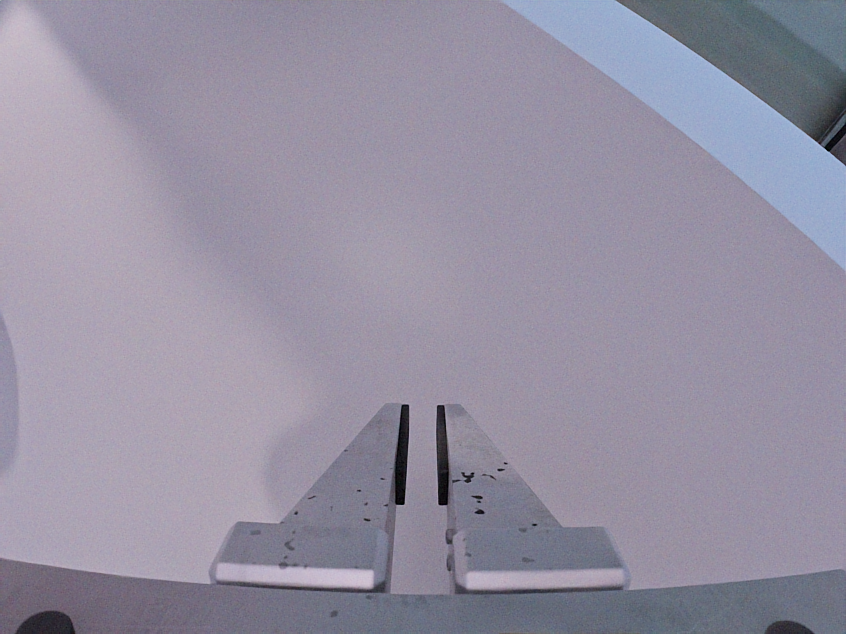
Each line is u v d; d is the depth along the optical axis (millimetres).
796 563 212
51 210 262
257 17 337
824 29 514
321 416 227
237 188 275
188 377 230
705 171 306
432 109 309
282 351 238
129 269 250
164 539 200
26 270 246
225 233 262
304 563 68
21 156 276
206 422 222
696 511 220
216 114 296
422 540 209
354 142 293
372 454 110
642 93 331
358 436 120
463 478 100
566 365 245
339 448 222
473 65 328
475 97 316
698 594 58
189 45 321
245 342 239
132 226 261
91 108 294
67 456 210
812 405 245
